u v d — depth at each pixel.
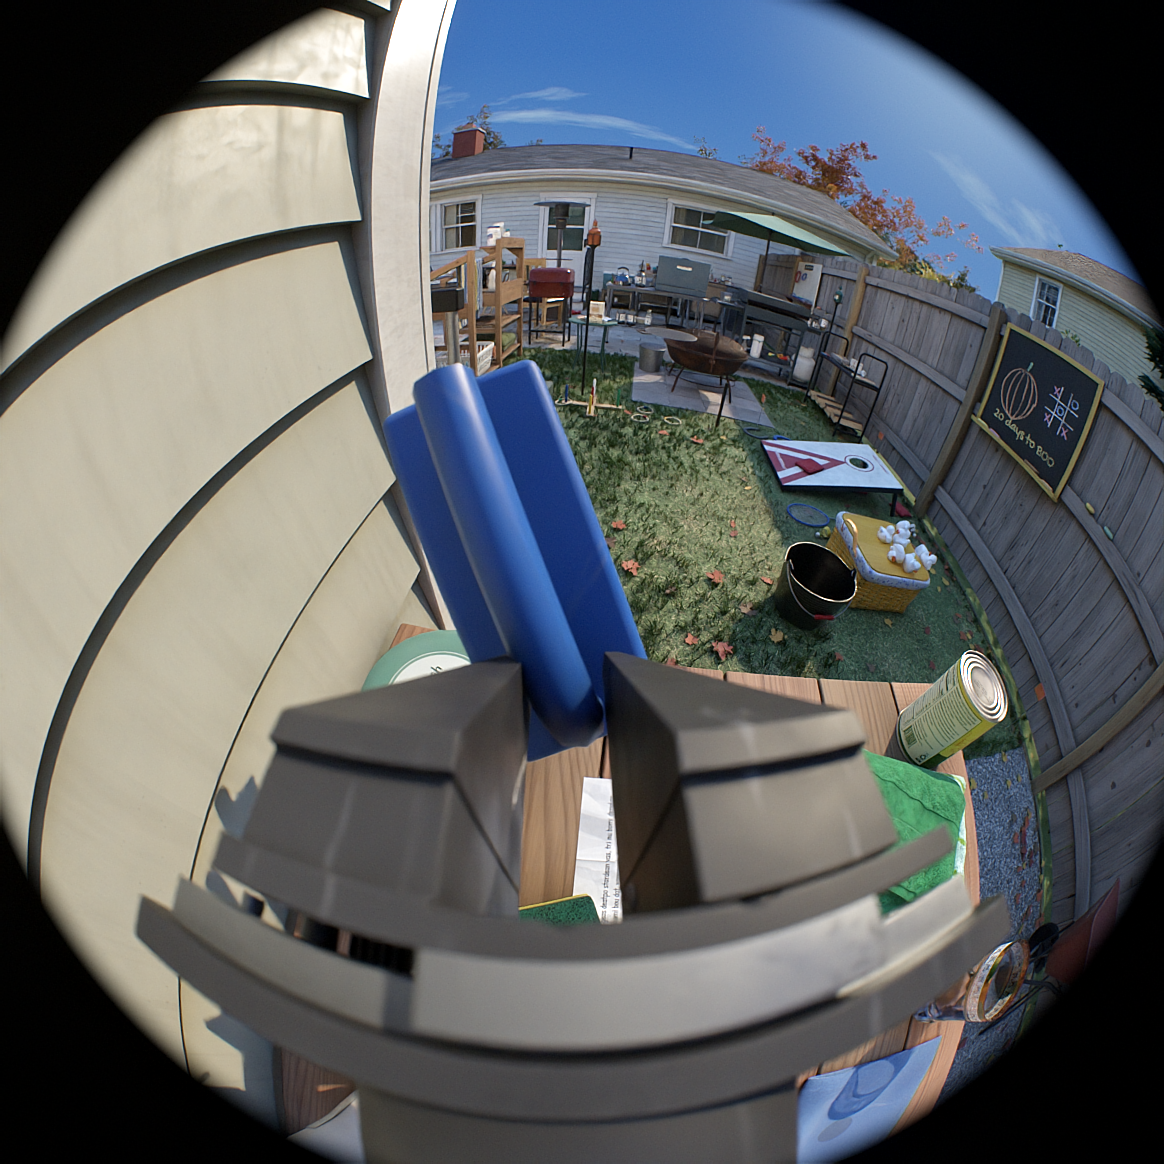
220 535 0.150
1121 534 0.494
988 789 0.910
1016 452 1.246
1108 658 0.552
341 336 0.203
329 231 0.150
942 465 1.963
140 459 0.084
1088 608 0.740
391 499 0.343
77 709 0.052
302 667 0.235
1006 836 0.726
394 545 0.356
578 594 0.138
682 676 0.079
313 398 0.207
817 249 3.949
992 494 1.537
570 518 0.135
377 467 0.296
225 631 0.156
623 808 0.077
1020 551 1.300
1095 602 0.690
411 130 0.136
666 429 2.643
